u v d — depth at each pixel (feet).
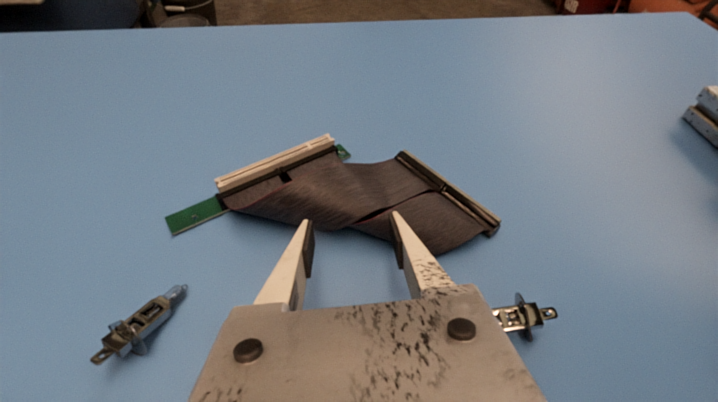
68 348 0.622
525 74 1.228
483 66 1.254
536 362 0.628
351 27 1.414
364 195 0.732
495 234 0.800
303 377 0.245
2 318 0.652
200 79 1.156
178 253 0.747
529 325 0.610
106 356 0.567
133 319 0.625
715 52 1.364
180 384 0.591
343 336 0.279
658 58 1.323
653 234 0.812
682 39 1.425
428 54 1.297
